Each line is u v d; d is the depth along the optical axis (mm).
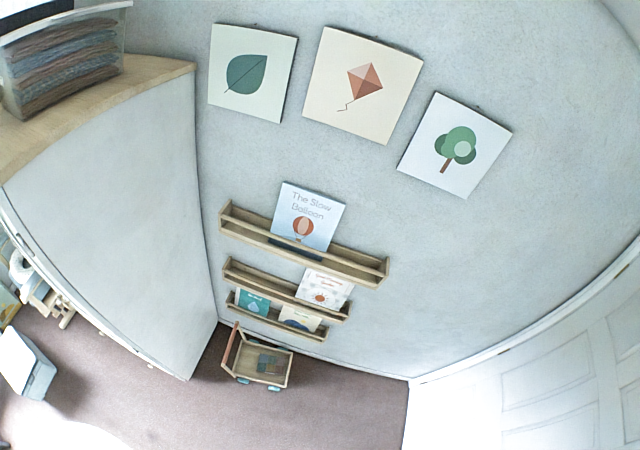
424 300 980
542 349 788
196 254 1031
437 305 983
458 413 1100
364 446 1363
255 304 1317
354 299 1099
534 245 648
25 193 234
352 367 1790
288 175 744
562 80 345
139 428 1089
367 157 638
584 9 205
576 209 515
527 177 527
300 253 865
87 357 1277
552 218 567
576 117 376
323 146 652
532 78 379
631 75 213
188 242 918
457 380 1280
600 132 359
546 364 720
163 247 741
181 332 1095
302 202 768
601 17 186
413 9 383
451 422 1105
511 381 876
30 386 733
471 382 1153
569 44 284
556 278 702
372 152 625
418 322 1112
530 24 306
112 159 420
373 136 577
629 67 206
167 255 781
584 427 320
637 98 232
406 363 1531
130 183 501
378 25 426
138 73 443
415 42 427
